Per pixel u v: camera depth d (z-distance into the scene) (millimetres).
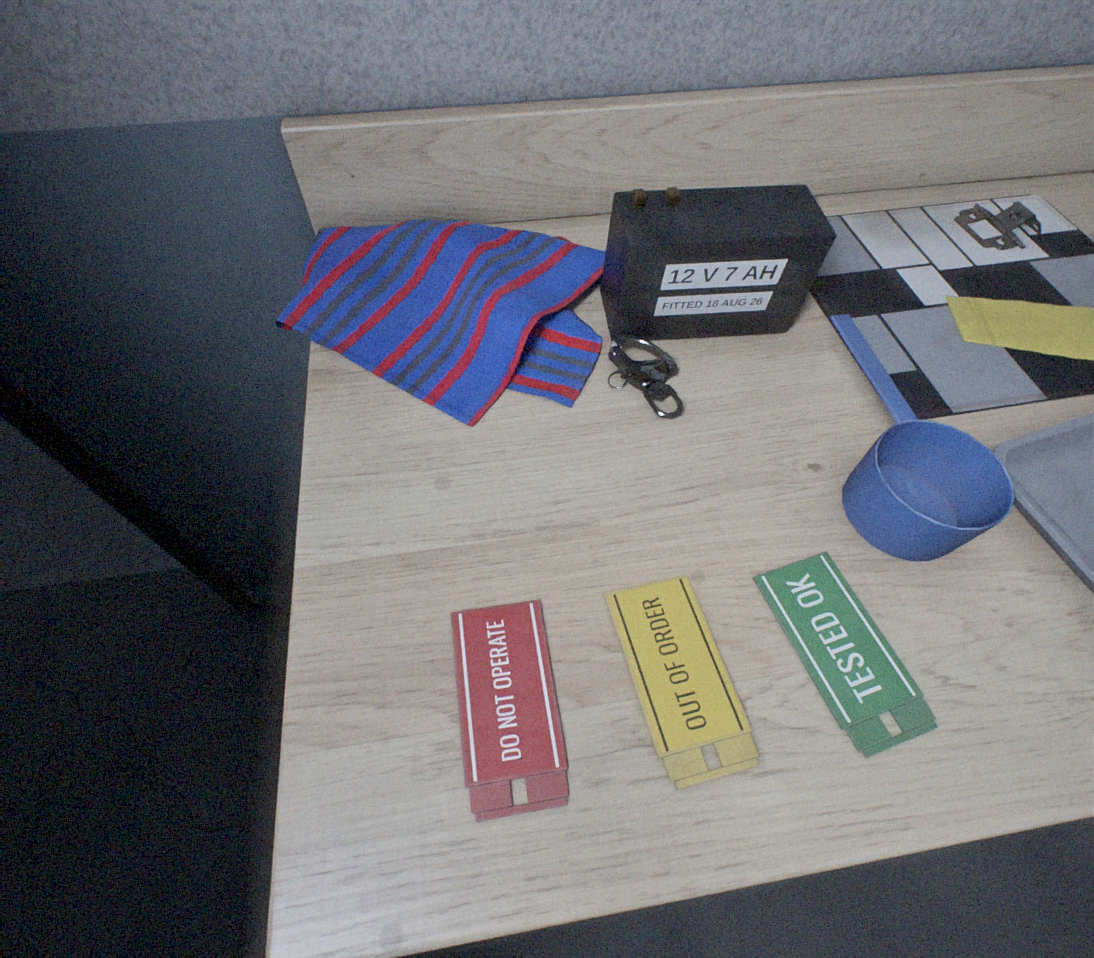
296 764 302
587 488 397
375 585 356
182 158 488
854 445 419
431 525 380
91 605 1272
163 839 1034
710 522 383
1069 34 517
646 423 428
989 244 545
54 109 445
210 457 821
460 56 457
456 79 470
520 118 482
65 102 442
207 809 1061
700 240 398
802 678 328
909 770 303
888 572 364
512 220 560
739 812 292
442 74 466
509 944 959
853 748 308
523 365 457
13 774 1088
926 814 292
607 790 296
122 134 466
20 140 458
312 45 436
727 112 505
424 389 442
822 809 293
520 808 290
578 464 407
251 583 1174
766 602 352
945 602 354
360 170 497
